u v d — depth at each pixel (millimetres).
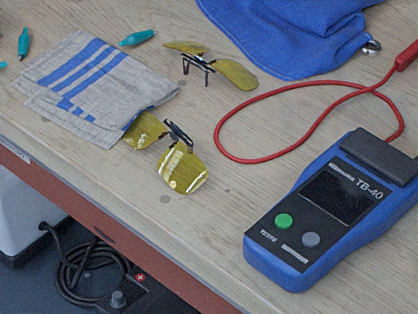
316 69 1323
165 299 1764
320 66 1323
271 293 1145
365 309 1129
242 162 1248
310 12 1353
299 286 1129
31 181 1482
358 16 1365
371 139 1207
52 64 1352
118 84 1321
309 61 1332
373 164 1187
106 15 1411
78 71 1336
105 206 1267
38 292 2019
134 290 1794
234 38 1373
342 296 1140
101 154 1268
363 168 1193
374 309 1129
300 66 1331
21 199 1933
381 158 1190
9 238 1969
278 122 1288
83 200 1403
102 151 1270
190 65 1349
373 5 1406
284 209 1163
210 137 1277
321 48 1348
